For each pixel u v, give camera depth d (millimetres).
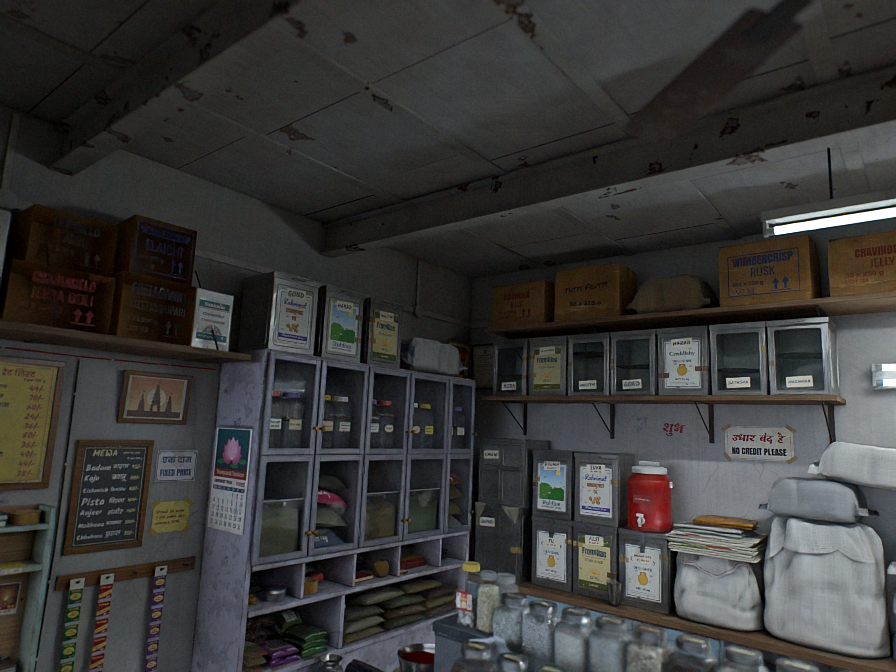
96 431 2244
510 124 2064
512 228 3117
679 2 1454
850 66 1669
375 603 2993
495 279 4047
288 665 2445
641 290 3100
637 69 1725
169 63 1726
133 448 2333
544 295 3448
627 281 3275
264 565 2377
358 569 3036
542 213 2888
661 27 1545
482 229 3152
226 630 2340
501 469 3403
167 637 2396
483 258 3667
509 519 3312
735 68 1141
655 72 1736
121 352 2316
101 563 2227
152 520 2377
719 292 2850
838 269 2552
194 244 2361
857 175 2318
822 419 2757
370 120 2075
